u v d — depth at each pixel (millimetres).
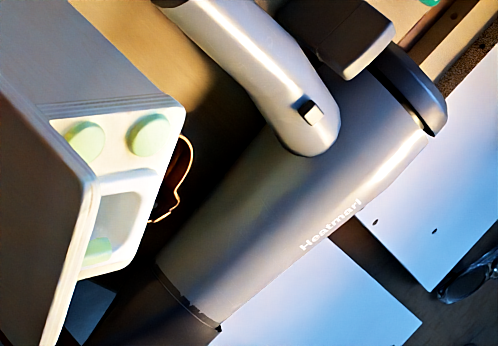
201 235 573
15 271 358
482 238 1175
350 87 561
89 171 329
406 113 565
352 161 564
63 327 857
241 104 575
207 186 604
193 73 527
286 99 507
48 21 394
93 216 334
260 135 582
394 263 1039
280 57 483
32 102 346
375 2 603
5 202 353
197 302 575
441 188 919
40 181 337
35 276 351
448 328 1303
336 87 564
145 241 595
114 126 367
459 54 813
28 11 394
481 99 858
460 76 812
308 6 539
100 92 370
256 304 846
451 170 909
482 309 1353
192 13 427
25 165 341
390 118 563
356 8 532
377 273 1025
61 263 339
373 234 898
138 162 391
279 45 480
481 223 1049
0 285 367
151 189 401
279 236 572
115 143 374
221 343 847
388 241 913
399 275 1070
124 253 417
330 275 912
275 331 906
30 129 335
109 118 363
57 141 334
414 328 1162
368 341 1086
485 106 872
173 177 549
